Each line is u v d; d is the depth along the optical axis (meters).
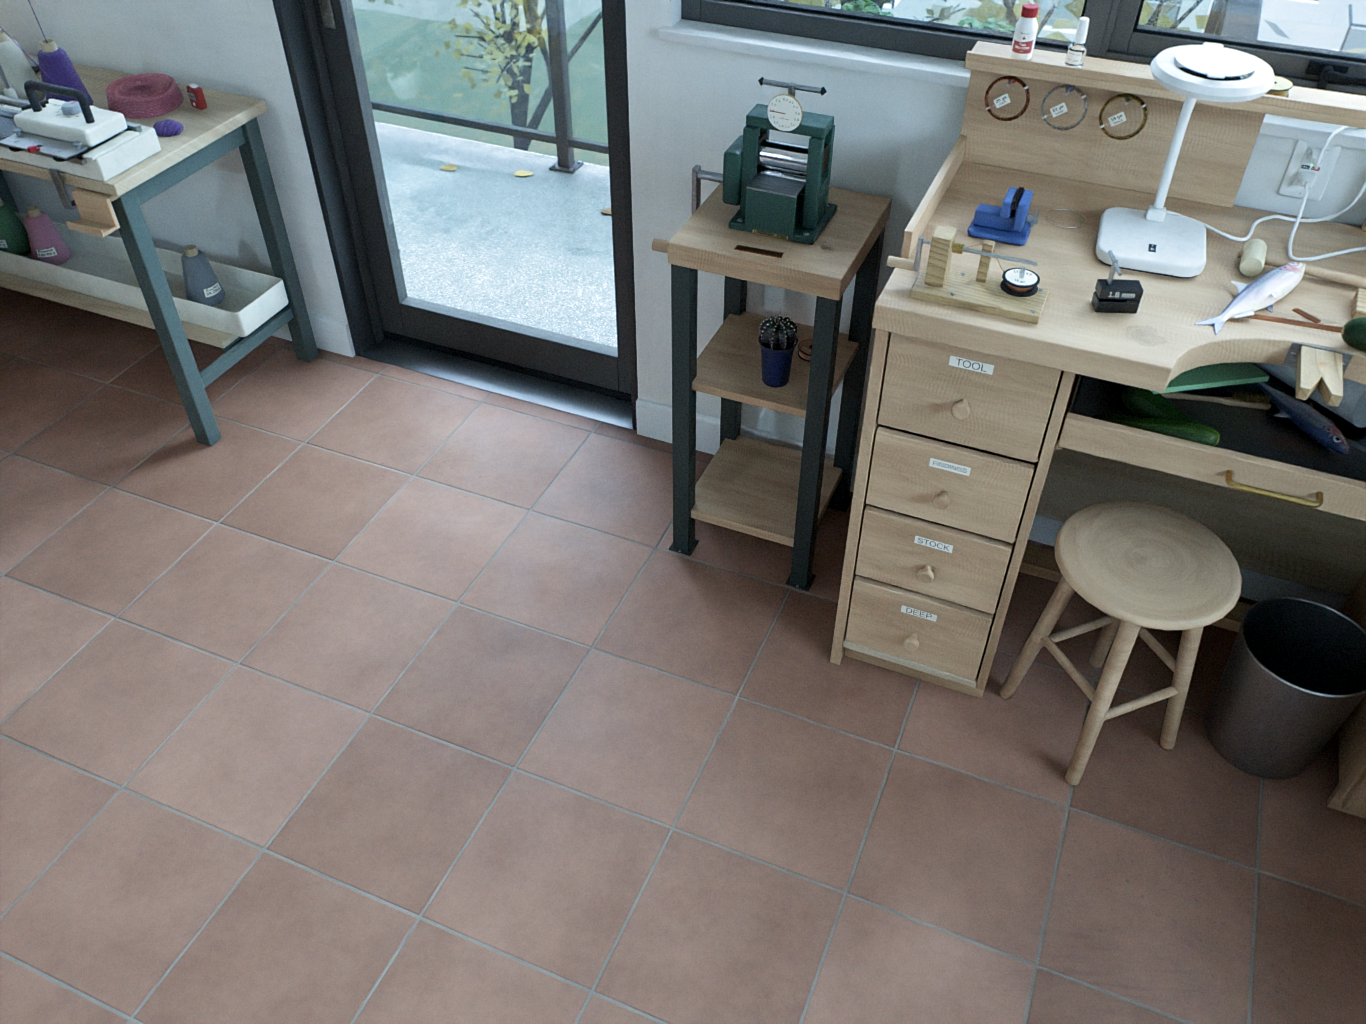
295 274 3.034
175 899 1.974
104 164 2.385
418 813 2.104
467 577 2.562
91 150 2.385
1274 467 1.712
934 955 1.900
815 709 2.285
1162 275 1.811
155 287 2.597
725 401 2.668
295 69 2.666
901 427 1.918
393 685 2.331
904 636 2.237
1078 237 1.903
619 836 2.068
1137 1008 1.834
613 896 1.980
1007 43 2.042
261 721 2.261
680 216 2.494
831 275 2.004
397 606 2.495
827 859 2.034
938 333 1.734
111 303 3.053
